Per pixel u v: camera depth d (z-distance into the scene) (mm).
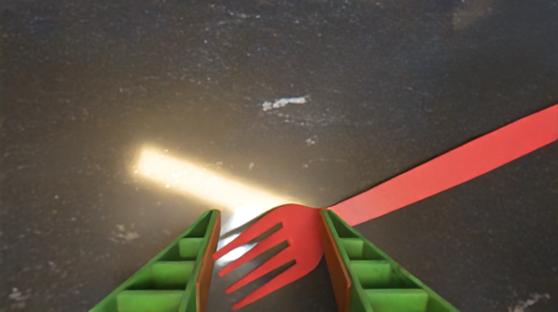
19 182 141
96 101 150
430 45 177
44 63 149
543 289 165
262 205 153
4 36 149
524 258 166
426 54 176
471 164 163
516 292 163
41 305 135
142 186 147
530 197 172
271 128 159
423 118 170
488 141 166
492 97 178
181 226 147
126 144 149
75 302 137
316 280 151
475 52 180
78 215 142
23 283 135
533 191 172
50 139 145
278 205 154
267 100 161
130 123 150
